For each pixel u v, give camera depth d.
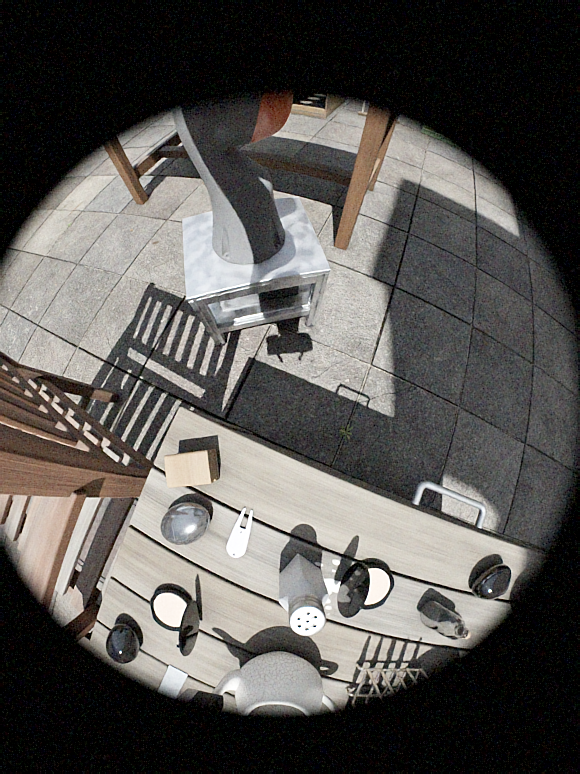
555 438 0.807
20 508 0.410
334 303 0.948
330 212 1.068
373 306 0.944
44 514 0.196
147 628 0.254
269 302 0.786
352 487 0.294
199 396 0.878
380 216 1.064
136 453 0.490
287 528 0.285
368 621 0.254
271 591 0.268
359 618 0.256
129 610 0.259
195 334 0.930
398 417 0.848
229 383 0.885
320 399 0.867
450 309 0.942
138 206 1.130
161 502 0.293
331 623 0.257
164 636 0.252
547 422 0.824
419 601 0.257
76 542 0.397
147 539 0.283
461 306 0.946
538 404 0.843
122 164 0.854
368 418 0.850
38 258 1.094
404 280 0.973
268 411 0.862
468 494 0.780
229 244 0.545
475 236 1.049
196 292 0.582
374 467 0.814
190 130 0.275
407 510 0.285
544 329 0.924
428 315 0.935
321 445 0.834
